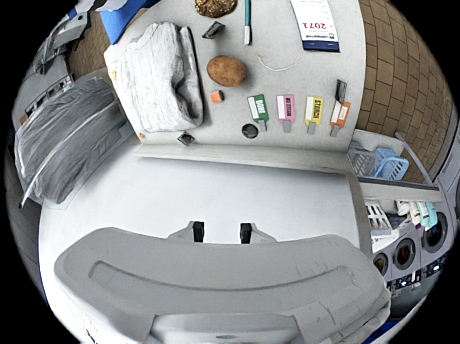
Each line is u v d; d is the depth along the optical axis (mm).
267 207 330
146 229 329
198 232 115
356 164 981
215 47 257
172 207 377
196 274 55
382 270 1093
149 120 417
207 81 335
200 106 372
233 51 257
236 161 414
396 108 578
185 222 334
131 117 398
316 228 262
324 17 120
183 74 297
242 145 457
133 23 192
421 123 430
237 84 274
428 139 425
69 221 373
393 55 286
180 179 461
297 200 326
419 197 256
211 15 181
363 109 786
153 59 289
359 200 273
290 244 82
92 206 434
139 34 231
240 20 192
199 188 415
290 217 298
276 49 227
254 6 155
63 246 251
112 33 194
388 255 1148
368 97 694
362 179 457
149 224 341
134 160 645
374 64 474
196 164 507
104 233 64
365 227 219
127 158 689
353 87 215
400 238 997
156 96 369
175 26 199
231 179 420
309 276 52
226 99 362
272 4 141
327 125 315
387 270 980
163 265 56
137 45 253
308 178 369
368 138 776
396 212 457
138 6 131
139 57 284
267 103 335
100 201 450
